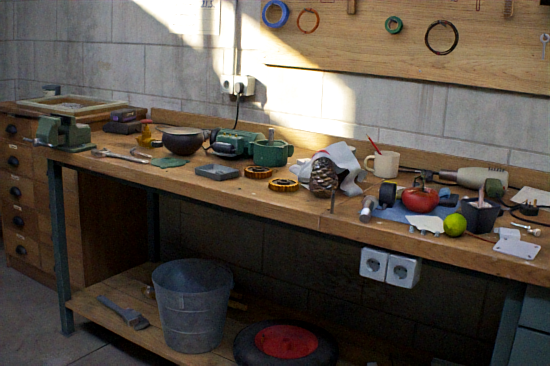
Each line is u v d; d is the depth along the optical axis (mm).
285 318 2310
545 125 1760
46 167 2554
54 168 2166
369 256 1398
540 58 1703
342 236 1431
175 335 1990
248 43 2352
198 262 2191
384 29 1985
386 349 2094
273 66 2309
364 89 2103
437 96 1951
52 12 3058
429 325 2137
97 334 2397
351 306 2319
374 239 1382
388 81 2043
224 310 2034
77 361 2177
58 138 1982
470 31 1814
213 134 2064
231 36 2393
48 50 3139
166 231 2848
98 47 2883
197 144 1994
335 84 2166
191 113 2530
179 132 1983
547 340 1206
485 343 2013
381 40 2000
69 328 2361
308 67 2189
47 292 2738
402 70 1979
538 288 1200
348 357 2035
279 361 1852
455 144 1947
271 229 2474
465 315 2043
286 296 2498
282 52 2240
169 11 2560
